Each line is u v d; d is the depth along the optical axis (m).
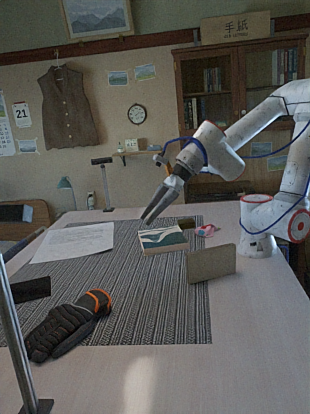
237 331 0.863
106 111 2.502
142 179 2.626
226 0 2.198
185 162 0.929
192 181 2.547
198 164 0.936
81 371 0.779
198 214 1.821
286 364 0.741
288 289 1.029
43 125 2.525
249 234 1.251
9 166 2.724
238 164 0.994
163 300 1.034
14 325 0.608
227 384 0.704
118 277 1.207
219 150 0.950
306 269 2.689
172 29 2.287
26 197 2.789
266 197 1.250
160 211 0.922
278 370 0.727
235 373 0.730
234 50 2.016
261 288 1.049
